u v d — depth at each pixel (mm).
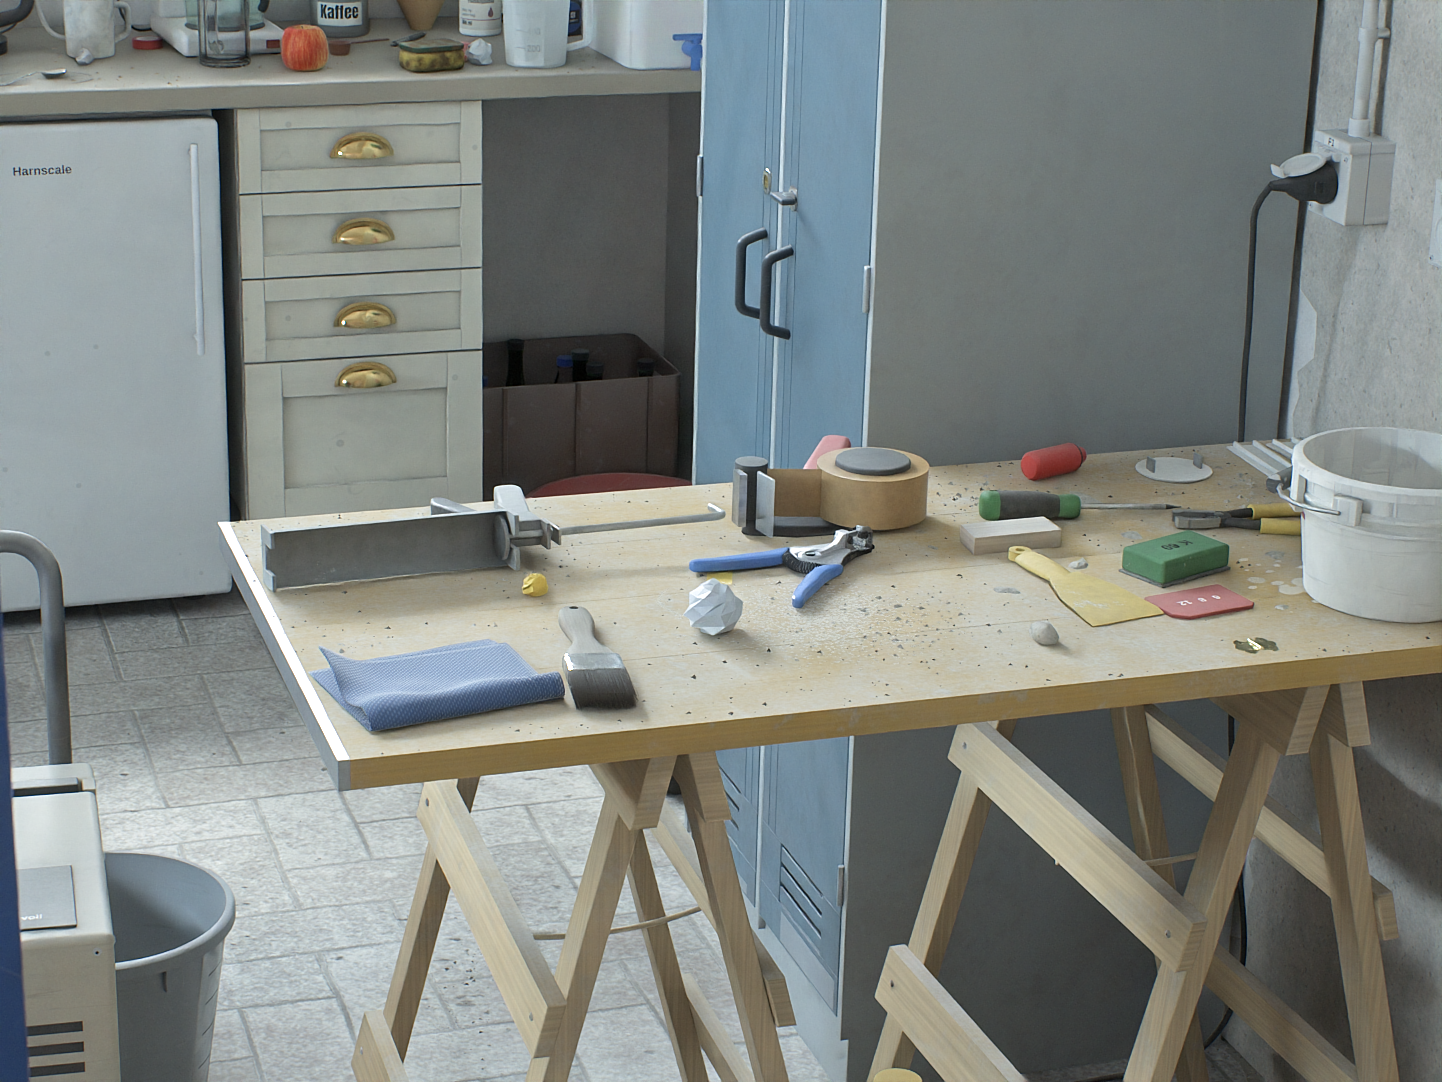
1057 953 3415
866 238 3070
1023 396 3160
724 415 3581
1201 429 3245
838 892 3303
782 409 3372
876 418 3113
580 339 5449
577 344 5450
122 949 3451
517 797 4170
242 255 4646
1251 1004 3143
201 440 4709
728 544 2822
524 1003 2549
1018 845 3349
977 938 3372
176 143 4541
